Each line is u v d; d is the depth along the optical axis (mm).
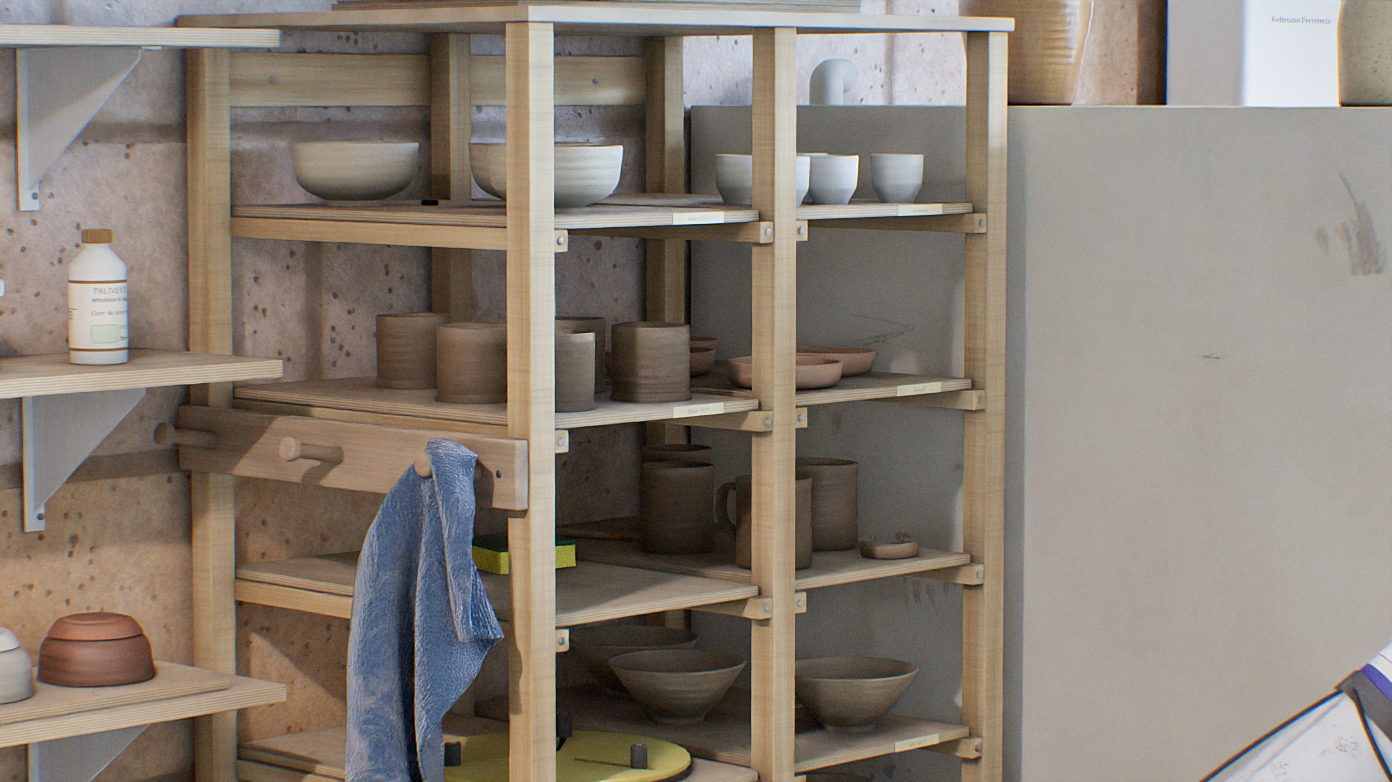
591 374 3469
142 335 3696
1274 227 3668
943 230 3856
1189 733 3790
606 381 3834
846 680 3800
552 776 3398
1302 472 3663
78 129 3502
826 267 4127
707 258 4266
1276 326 3675
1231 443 3726
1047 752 3933
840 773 3980
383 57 3897
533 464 3353
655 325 3632
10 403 3577
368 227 3549
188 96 3697
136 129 3674
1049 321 3892
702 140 4260
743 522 3743
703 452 4052
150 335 3704
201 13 3725
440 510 3298
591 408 3467
